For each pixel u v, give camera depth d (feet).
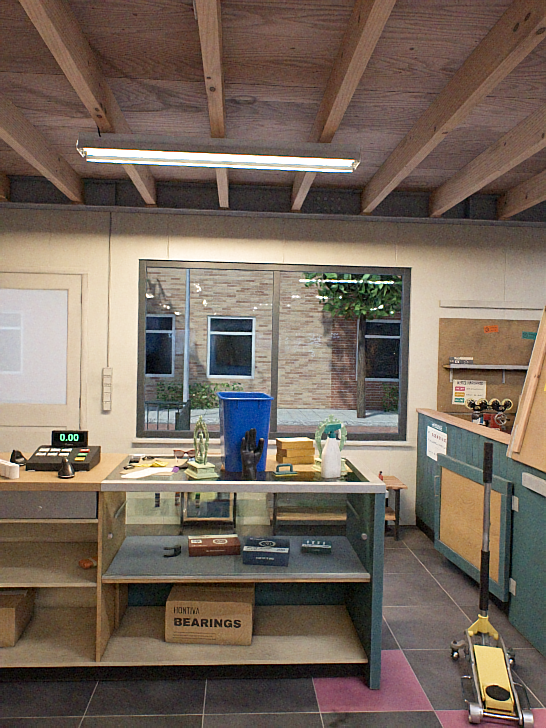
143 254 16.153
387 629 10.505
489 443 9.336
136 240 16.131
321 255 16.465
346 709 8.148
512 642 10.134
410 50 8.467
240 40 8.295
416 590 12.242
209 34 6.974
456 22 7.721
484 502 9.401
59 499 8.375
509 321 16.777
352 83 8.183
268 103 10.417
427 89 9.718
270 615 10.121
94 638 9.198
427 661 9.454
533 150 10.718
